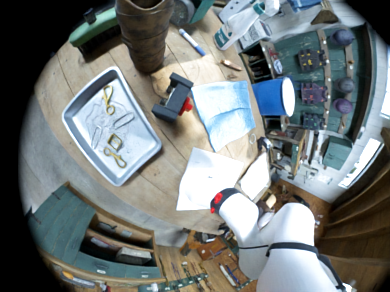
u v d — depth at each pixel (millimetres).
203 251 1927
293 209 154
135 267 381
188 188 308
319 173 1563
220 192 293
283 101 654
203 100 261
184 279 879
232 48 218
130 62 94
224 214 258
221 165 404
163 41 76
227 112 333
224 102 303
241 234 193
